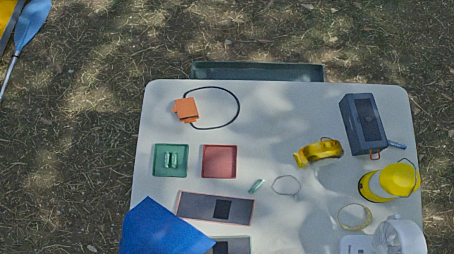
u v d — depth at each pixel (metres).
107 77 1.707
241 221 0.771
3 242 1.402
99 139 1.588
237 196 0.803
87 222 1.447
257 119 0.872
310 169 0.825
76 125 1.611
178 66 1.726
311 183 0.813
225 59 1.740
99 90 1.681
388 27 1.822
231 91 0.901
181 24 1.823
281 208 0.792
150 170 0.825
